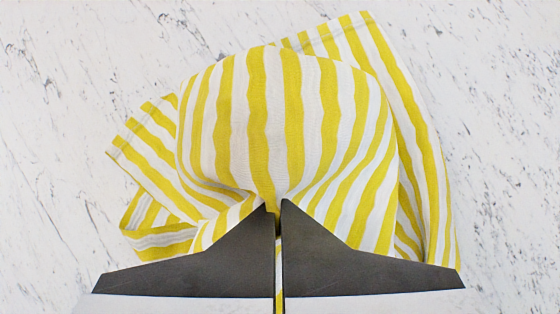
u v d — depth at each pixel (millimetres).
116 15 205
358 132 129
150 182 188
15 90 204
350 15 183
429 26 195
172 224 184
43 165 197
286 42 173
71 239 192
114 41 204
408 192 178
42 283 190
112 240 190
